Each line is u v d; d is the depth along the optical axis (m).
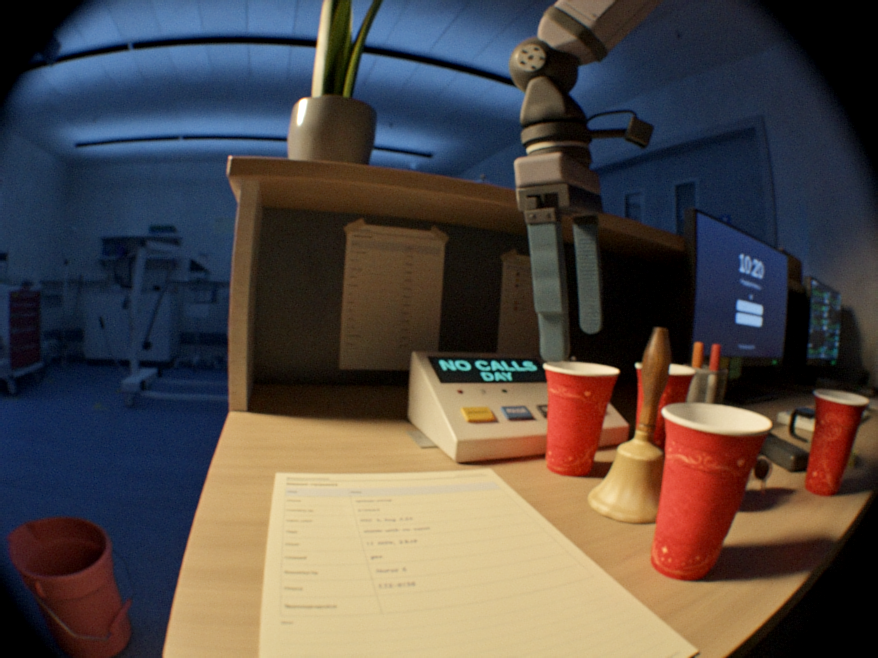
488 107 3.255
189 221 4.815
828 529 0.230
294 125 0.619
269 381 0.769
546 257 0.343
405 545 0.277
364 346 0.818
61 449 1.812
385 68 2.670
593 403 0.402
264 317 0.753
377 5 0.635
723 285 0.806
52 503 1.268
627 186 2.911
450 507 0.341
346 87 0.625
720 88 1.841
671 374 0.438
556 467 0.424
